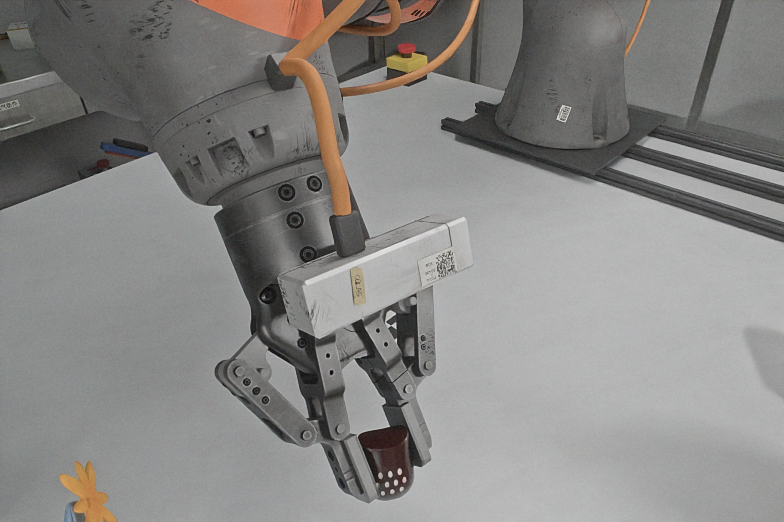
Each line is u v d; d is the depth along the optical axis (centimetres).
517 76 101.6
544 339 66.3
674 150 103.9
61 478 27.8
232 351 66.1
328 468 53.5
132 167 104.1
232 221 29.1
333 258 24.9
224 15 26.2
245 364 28.4
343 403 30.8
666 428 56.1
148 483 52.8
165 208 92.2
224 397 60.7
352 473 31.0
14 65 179.1
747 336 65.8
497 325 68.4
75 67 30.9
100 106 33.1
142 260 80.9
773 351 63.9
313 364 30.4
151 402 60.4
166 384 62.3
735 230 83.0
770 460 53.0
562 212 88.1
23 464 54.8
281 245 28.4
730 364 62.5
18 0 210.1
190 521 49.7
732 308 69.7
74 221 89.7
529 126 100.3
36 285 76.9
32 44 192.9
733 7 226.1
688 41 242.3
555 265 77.5
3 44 198.4
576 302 71.3
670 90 256.1
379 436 32.6
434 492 51.3
